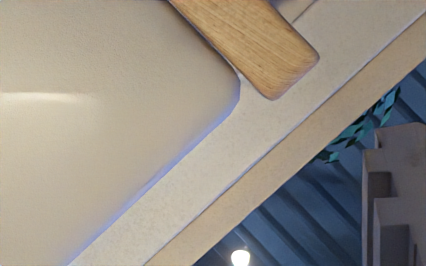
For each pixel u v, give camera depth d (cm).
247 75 60.8
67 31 60.3
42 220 63.4
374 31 90.2
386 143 10.7
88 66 60.5
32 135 61.8
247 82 92.8
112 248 96.8
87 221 63.4
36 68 60.8
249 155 93.3
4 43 60.8
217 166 94.0
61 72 60.7
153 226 95.8
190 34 60.9
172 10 61.1
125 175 62.2
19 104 61.4
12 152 62.2
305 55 60.1
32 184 62.7
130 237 96.3
